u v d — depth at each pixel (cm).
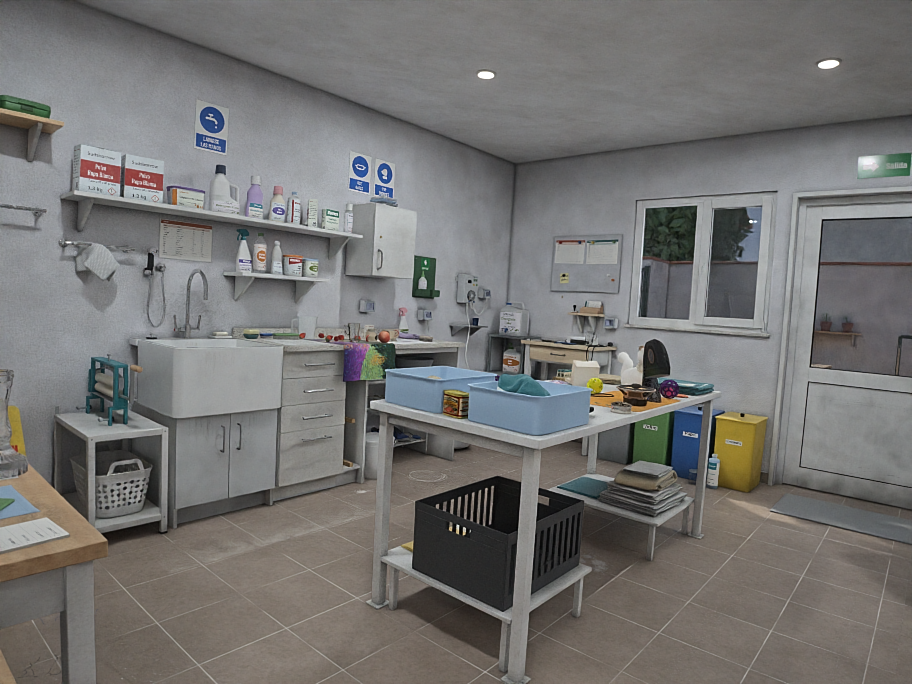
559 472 419.1
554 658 192.0
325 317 406.0
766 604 234.9
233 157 344.4
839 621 222.1
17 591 87.5
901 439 369.7
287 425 321.6
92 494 245.9
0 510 102.1
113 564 236.7
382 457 216.7
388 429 216.1
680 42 286.9
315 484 347.4
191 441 279.6
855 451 387.3
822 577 262.0
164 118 311.8
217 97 333.3
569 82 349.7
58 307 281.0
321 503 327.5
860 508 365.9
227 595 219.6
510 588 197.9
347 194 411.4
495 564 185.1
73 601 92.8
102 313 296.8
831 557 285.5
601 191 500.9
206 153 331.6
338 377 346.1
